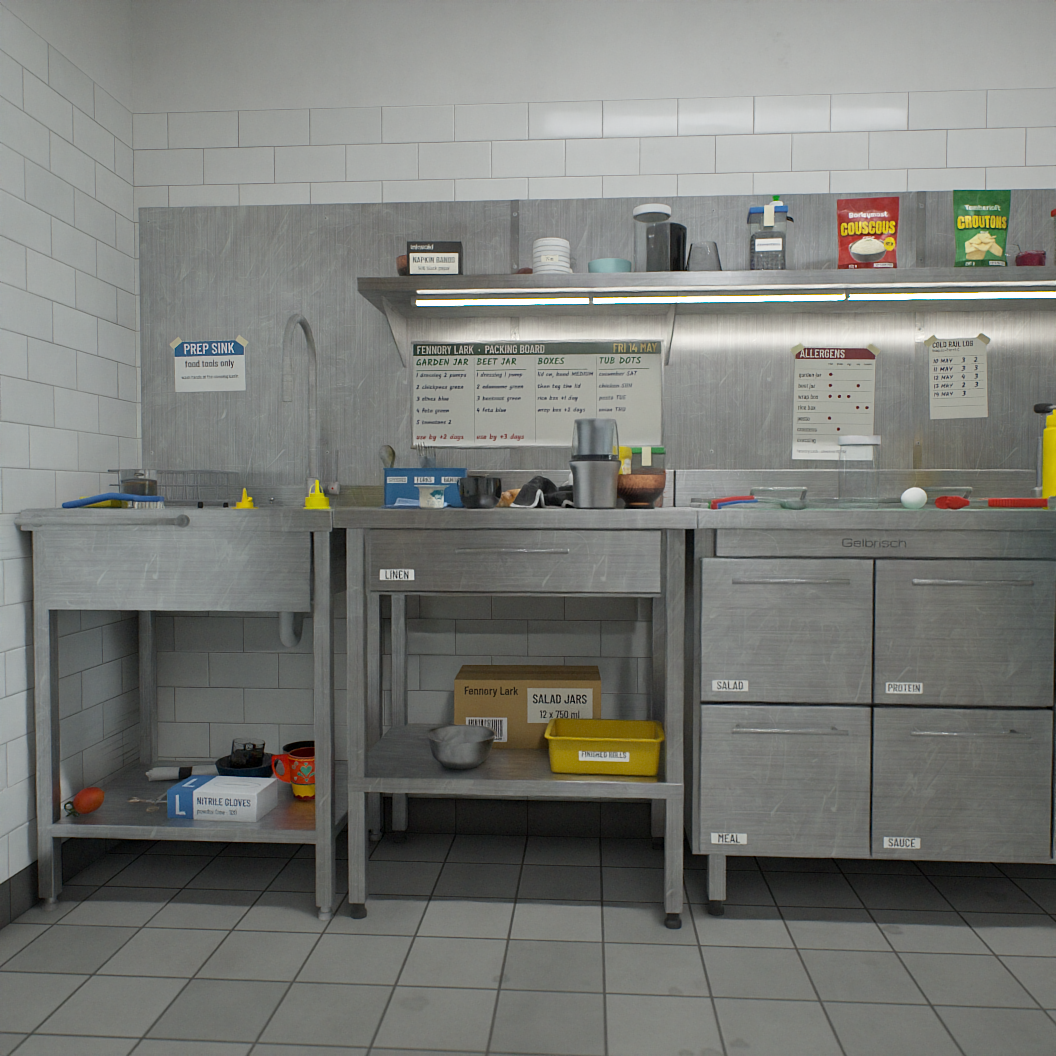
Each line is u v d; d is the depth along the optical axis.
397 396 2.534
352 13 2.513
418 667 2.560
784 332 2.459
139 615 2.543
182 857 2.401
